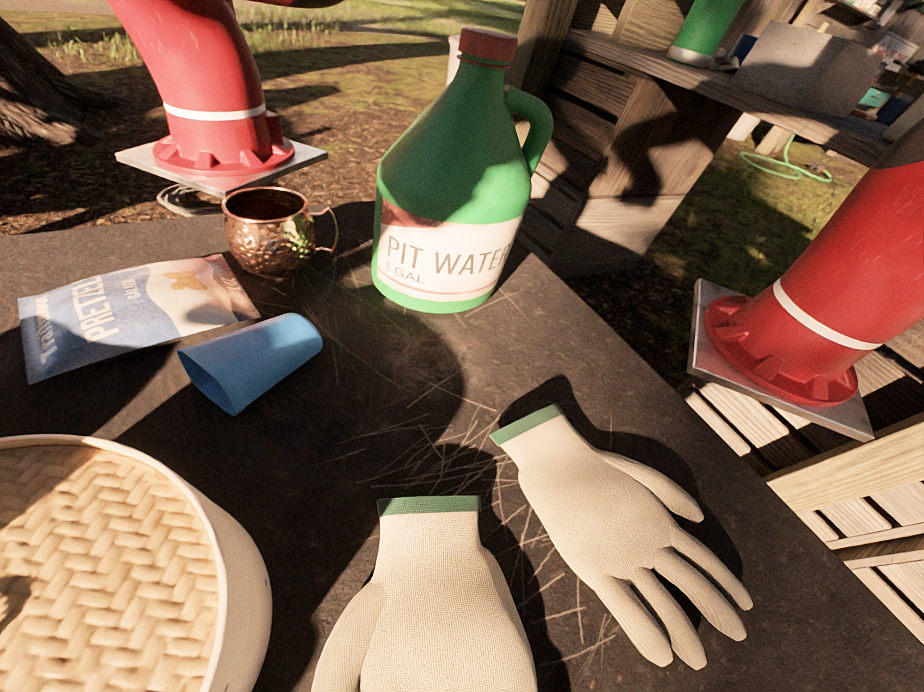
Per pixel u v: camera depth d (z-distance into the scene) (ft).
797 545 1.059
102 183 4.388
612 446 1.204
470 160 1.035
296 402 1.122
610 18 3.554
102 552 0.532
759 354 1.498
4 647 0.429
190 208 3.998
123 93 6.505
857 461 1.969
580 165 3.432
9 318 1.125
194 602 0.521
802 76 1.973
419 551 0.851
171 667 0.463
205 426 1.018
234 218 1.214
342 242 1.697
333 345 1.294
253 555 0.751
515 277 1.732
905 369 2.514
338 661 0.675
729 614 0.830
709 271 5.364
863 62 1.971
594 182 3.378
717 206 7.294
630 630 0.801
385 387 1.215
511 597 0.826
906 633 0.919
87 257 1.371
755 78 2.158
